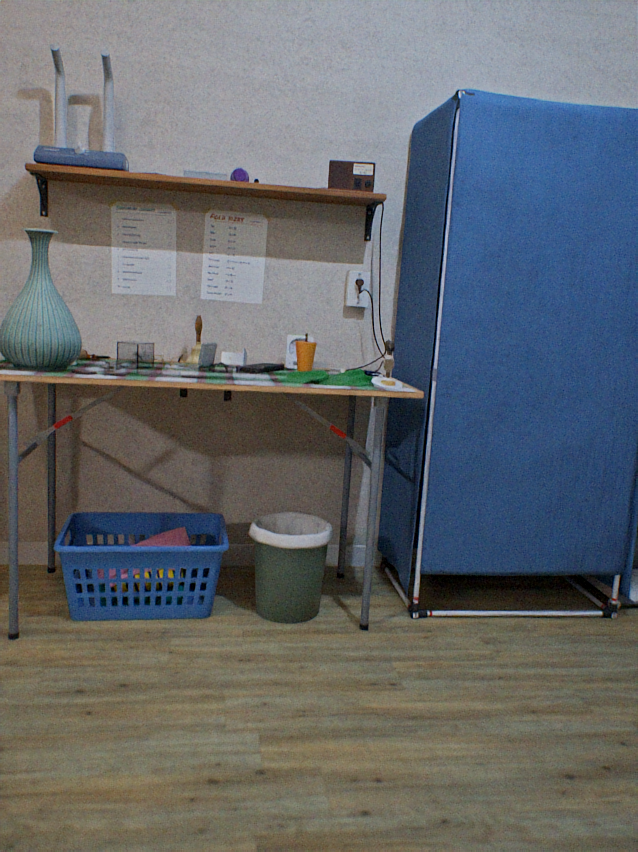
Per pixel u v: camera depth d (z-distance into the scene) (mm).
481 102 2106
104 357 2458
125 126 2423
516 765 1637
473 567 2351
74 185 2432
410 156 2537
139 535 2664
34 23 2337
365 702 1851
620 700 1942
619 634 2342
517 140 2140
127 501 2636
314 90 2484
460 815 1466
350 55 2481
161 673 1932
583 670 2090
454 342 2220
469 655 2135
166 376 2062
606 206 2212
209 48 2418
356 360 2663
